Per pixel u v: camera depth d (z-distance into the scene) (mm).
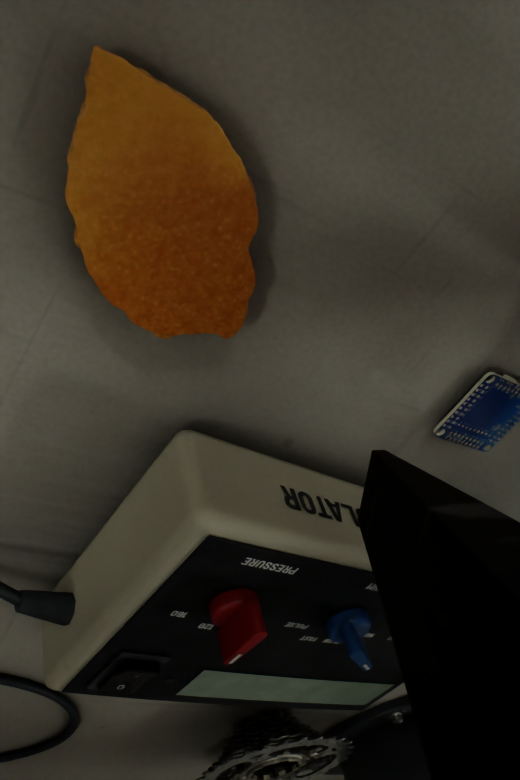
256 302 210
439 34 164
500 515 60
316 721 487
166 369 220
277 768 449
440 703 58
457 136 186
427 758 61
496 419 272
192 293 189
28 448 229
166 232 174
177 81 158
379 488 72
